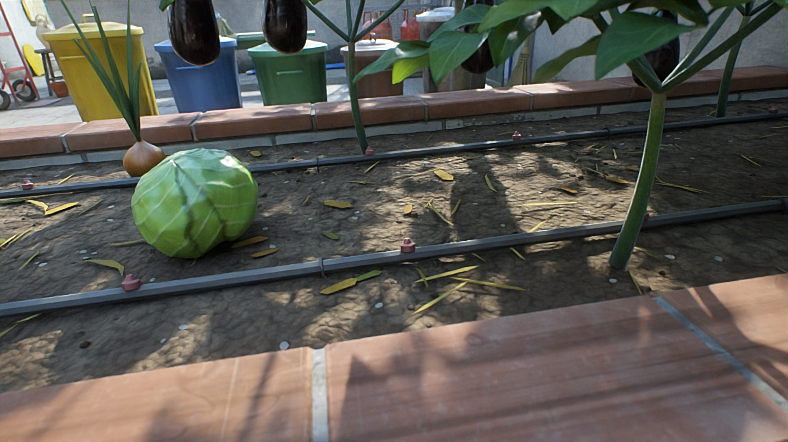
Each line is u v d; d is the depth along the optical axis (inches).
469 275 19.11
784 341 11.23
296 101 87.71
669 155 31.70
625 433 9.12
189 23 28.39
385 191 28.07
